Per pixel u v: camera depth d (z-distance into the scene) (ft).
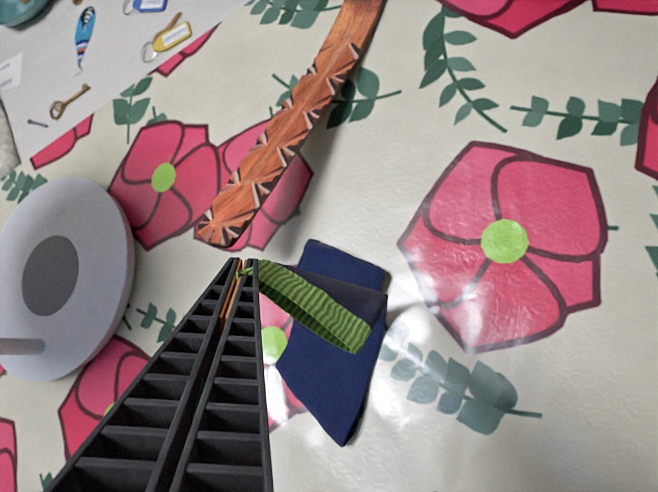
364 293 0.745
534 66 1.055
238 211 1.060
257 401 0.444
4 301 1.506
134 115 1.530
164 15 1.951
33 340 1.376
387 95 1.184
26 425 1.431
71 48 2.153
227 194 1.093
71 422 1.364
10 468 1.420
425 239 1.070
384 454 1.007
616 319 0.893
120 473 0.355
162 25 1.943
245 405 0.411
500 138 1.051
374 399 1.039
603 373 0.884
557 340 0.925
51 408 1.405
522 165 1.020
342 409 1.025
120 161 1.510
